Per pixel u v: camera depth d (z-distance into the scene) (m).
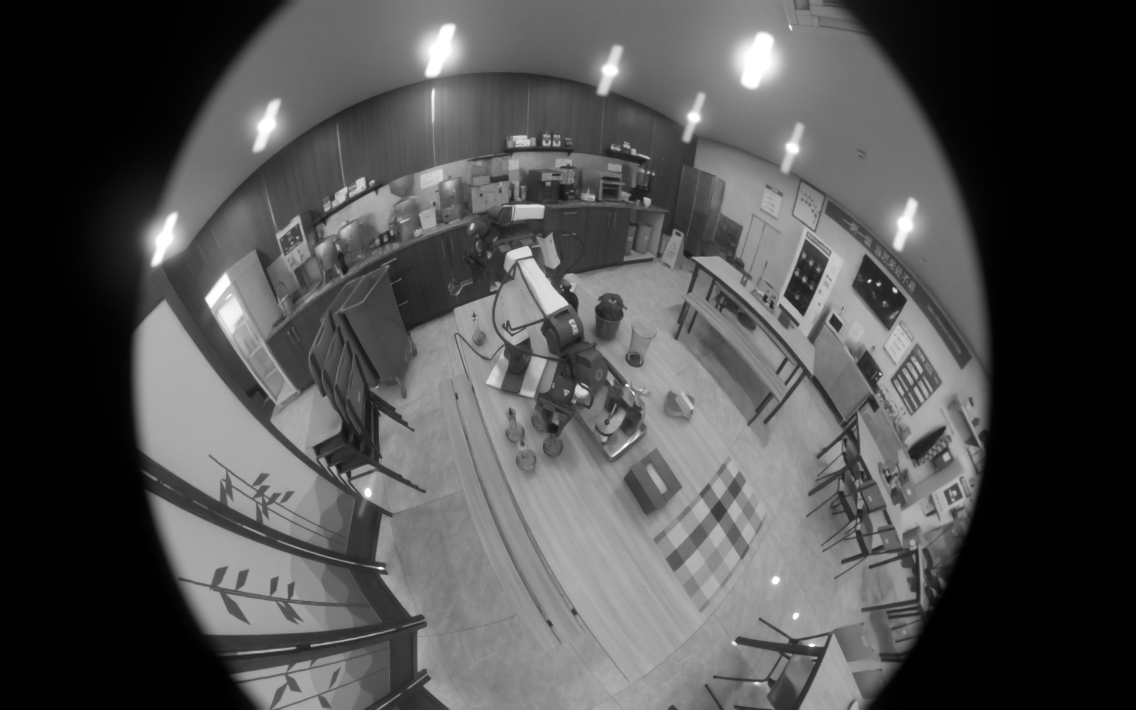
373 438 0.932
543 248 0.989
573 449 0.695
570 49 0.718
